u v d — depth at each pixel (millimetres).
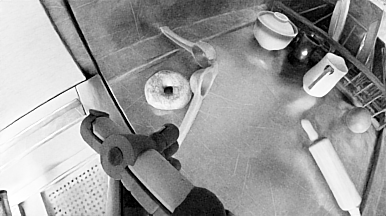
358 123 272
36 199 289
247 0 512
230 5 480
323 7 590
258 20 368
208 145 259
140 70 319
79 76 282
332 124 311
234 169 242
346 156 272
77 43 252
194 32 416
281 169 248
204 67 339
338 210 213
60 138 285
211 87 322
